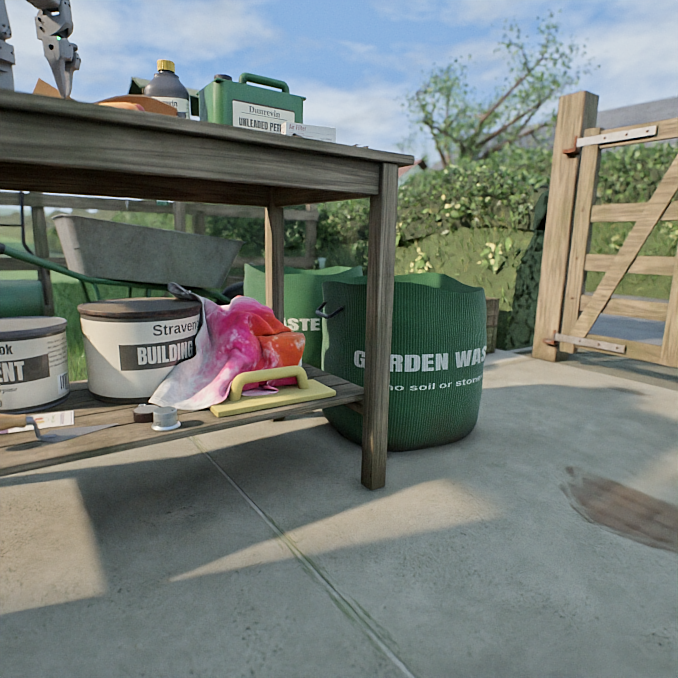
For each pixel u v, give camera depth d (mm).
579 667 657
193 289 2322
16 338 913
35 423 815
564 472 1225
